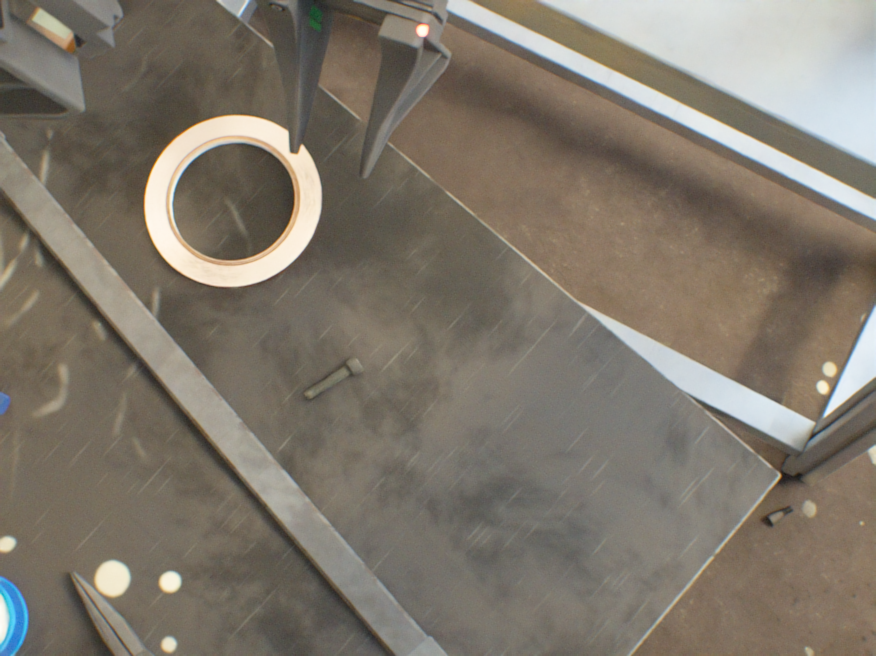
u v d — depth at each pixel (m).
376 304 0.910
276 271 0.911
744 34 0.938
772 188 1.854
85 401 0.904
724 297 1.826
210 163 0.934
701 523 0.874
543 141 1.878
